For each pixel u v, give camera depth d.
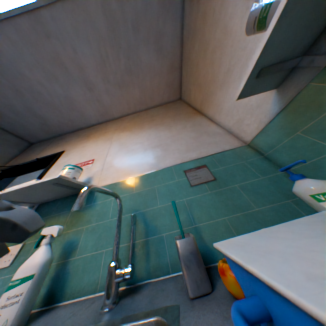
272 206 0.339
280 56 0.275
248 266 0.075
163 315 0.171
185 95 1.176
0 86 0.881
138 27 0.786
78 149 0.979
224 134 0.659
